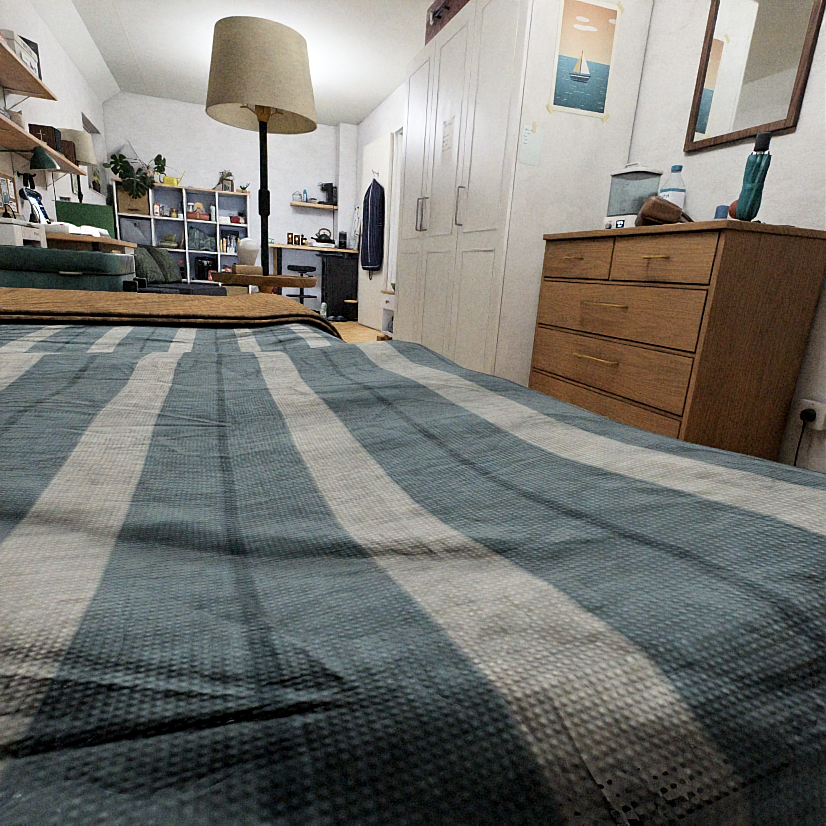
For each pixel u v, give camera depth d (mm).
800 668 73
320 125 6896
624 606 83
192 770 55
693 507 118
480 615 83
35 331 628
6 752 57
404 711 62
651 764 59
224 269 6704
